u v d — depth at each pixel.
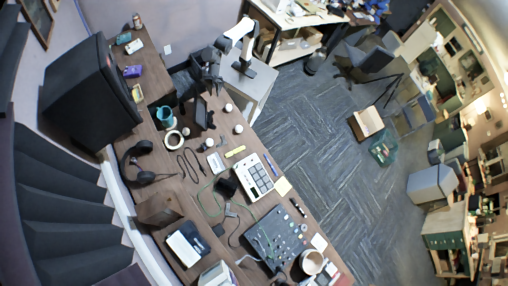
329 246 0.890
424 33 3.037
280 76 2.225
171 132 0.873
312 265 0.807
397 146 2.072
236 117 1.023
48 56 0.255
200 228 0.651
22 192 0.097
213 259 0.620
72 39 0.457
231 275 0.532
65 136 0.303
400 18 4.604
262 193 0.870
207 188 0.850
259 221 0.812
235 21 1.791
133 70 0.858
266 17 1.490
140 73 0.890
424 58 4.310
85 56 0.235
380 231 1.823
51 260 0.108
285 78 2.234
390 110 2.714
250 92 1.195
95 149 0.378
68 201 0.196
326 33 2.481
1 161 0.064
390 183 2.123
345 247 1.652
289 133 1.954
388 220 1.908
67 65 0.216
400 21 4.676
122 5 0.843
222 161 0.916
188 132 0.890
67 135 0.315
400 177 2.226
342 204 1.820
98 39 0.255
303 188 1.773
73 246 0.169
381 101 2.712
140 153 0.684
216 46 0.750
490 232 1.761
